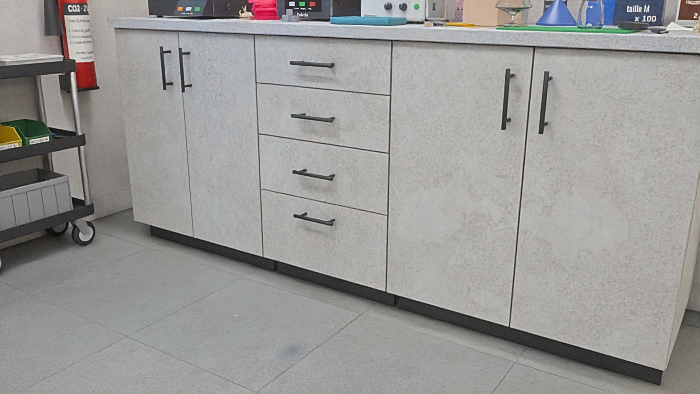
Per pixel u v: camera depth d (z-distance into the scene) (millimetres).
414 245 1868
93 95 2747
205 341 1846
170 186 2412
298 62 1881
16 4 2407
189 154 2308
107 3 2729
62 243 2573
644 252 1512
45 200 2372
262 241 2219
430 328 1923
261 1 2174
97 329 1910
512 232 1686
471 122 1672
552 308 1678
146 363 1734
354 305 2065
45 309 2031
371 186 1900
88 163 2783
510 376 1681
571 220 1591
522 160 1622
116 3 2765
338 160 1944
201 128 2240
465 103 1668
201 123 2233
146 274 2290
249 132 2118
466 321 1917
